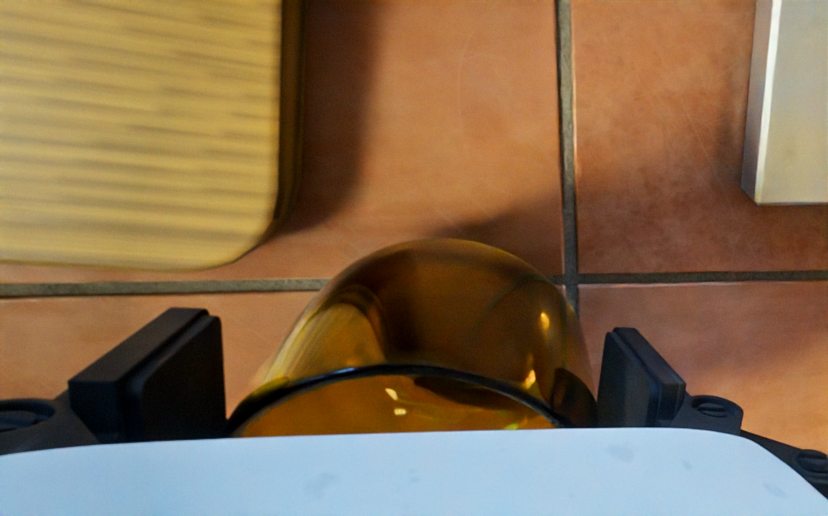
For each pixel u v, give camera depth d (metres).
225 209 0.149
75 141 0.135
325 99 0.158
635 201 0.191
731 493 0.072
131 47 0.129
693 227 0.200
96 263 0.148
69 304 0.167
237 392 0.191
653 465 0.075
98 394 0.084
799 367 0.240
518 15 0.158
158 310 0.174
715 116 0.183
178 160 0.141
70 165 0.137
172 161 0.141
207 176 0.144
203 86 0.135
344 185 0.169
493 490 0.062
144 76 0.132
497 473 0.066
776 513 0.069
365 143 0.165
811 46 0.162
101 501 0.053
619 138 0.180
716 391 0.236
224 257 0.154
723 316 0.219
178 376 0.100
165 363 0.095
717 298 0.215
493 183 0.178
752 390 0.240
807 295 0.224
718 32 0.172
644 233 0.197
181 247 0.151
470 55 0.160
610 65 0.169
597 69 0.169
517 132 0.172
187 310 0.113
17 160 0.134
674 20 0.168
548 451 0.075
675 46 0.171
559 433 0.082
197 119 0.138
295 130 0.152
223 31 0.131
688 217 0.197
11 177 0.136
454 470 0.066
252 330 0.183
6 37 0.124
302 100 0.153
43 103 0.130
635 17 0.165
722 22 0.171
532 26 0.160
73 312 0.169
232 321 0.180
